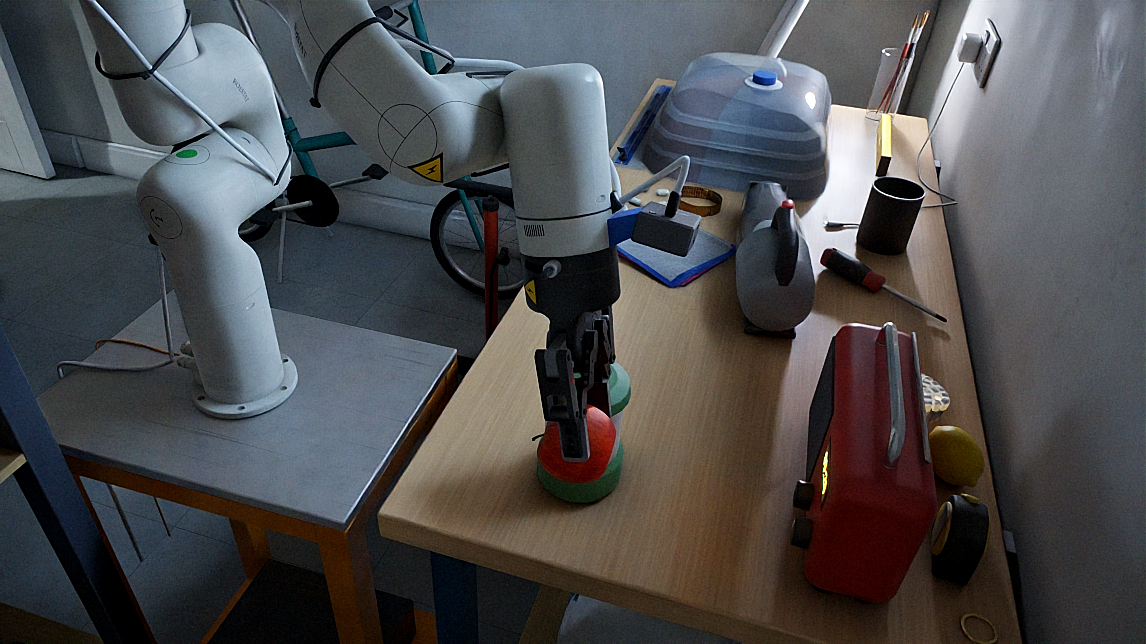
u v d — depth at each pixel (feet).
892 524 2.135
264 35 8.835
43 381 7.317
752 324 3.487
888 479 2.144
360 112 1.732
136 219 9.753
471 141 1.760
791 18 5.752
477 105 1.796
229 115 2.672
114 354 3.373
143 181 2.580
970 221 4.215
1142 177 2.388
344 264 9.171
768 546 2.569
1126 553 2.024
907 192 4.141
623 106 8.071
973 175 4.363
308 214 8.596
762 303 3.356
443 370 3.404
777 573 2.486
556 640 4.764
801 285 3.303
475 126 1.769
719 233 4.222
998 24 4.549
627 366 3.278
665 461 2.852
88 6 2.265
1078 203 2.828
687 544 2.559
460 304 8.643
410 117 1.699
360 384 3.297
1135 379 2.169
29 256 8.975
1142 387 2.124
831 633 2.325
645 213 1.834
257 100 2.752
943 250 4.196
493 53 8.160
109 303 8.336
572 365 1.891
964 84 5.086
